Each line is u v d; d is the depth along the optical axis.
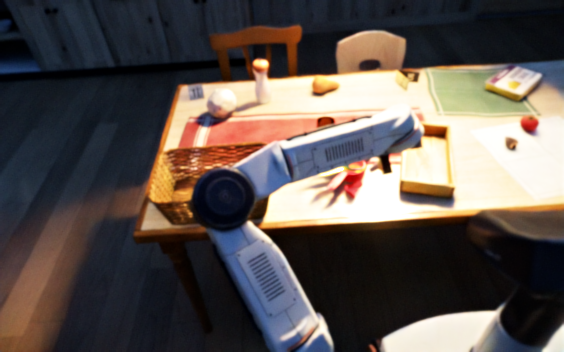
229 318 1.707
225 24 3.104
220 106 1.456
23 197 2.342
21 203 2.306
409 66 3.242
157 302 1.783
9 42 3.774
